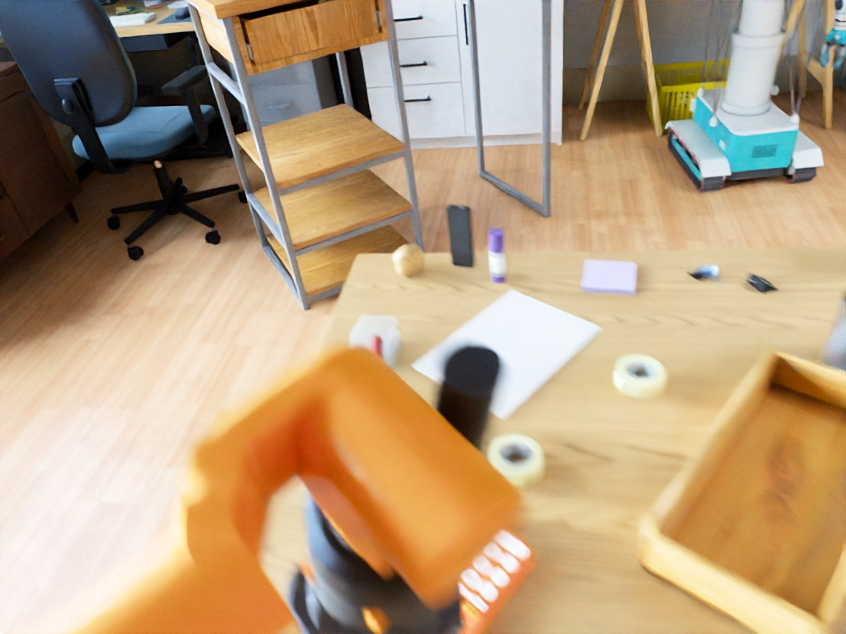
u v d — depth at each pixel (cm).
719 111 260.2
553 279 98.8
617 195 266.2
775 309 87.6
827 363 75.8
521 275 100.6
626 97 342.7
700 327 86.5
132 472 178.6
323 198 237.7
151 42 283.3
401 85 202.4
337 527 33.6
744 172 253.2
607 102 344.3
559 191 274.5
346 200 234.3
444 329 92.5
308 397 31.3
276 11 221.3
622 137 308.6
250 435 30.1
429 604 38.4
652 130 310.8
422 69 296.4
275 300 235.7
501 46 285.0
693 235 237.0
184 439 186.2
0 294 262.1
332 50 187.3
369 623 36.6
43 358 224.7
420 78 299.1
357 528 31.1
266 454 31.7
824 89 282.7
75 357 223.0
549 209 256.6
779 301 88.7
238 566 26.6
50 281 265.5
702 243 232.3
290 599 44.8
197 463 29.3
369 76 302.2
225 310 234.5
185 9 284.9
